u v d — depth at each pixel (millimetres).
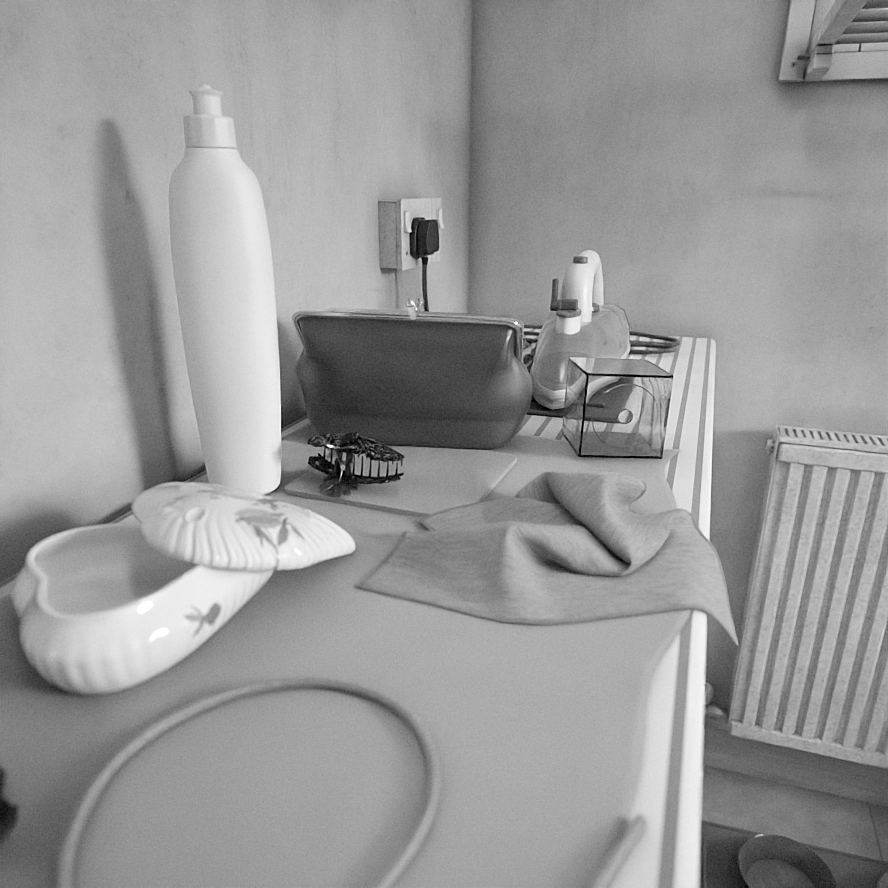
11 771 301
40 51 456
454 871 260
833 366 1180
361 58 846
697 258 1189
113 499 561
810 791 1427
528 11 1145
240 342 516
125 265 544
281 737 321
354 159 860
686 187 1159
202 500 408
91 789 284
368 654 379
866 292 1130
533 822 280
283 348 764
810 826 1349
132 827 274
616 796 292
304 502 558
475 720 333
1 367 457
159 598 352
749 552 1328
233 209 486
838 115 1065
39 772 301
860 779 1392
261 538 395
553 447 681
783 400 1221
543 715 337
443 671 365
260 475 558
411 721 325
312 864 262
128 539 433
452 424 652
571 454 664
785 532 1203
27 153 456
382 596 432
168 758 308
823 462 1146
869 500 1150
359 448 558
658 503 563
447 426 654
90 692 342
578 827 277
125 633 337
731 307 1198
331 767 305
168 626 350
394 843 270
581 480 517
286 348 769
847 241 1115
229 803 287
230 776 300
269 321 525
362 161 879
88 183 503
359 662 372
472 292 1327
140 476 586
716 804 1394
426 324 617
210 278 498
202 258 494
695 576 457
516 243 1273
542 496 552
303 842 270
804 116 1078
